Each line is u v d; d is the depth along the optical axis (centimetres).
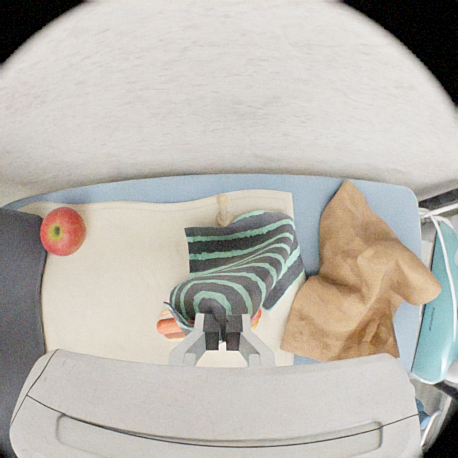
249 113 26.0
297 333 31.4
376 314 30.7
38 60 12.3
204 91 21.7
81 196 35.7
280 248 26.1
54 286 35.8
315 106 23.0
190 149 36.3
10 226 26.0
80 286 35.4
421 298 24.8
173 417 9.1
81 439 7.8
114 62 15.7
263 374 10.9
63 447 7.0
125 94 21.0
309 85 19.4
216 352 33.7
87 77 16.9
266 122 27.9
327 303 29.0
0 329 24.8
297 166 42.2
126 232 34.9
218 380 10.7
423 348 30.3
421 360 30.0
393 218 32.1
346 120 24.7
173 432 8.5
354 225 29.0
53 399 9.0
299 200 33.3
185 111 25.6
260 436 8.2
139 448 7.9
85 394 9.6
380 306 30.6
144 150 35.6
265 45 14.6
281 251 25.6
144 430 8.4
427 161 29.6
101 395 9.7
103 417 8.7
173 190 34.6
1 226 24.2
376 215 32.2
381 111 20.7
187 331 27.9
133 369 11.1
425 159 29.2
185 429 8.6
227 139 33.1
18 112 18.6
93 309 35.1
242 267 23.4
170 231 34.4
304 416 8.8
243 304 17.9
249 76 19.1
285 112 25.1
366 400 8.8
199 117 27.0
